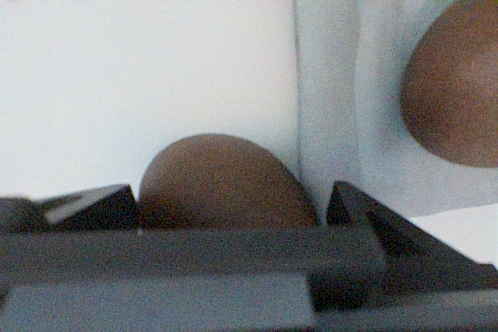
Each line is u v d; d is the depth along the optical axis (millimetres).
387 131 122
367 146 122
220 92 126
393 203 133
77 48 118
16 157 129
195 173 85
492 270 73
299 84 108
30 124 125
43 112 124
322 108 108
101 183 134
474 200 138
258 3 116
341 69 109
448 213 148
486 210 149
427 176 132
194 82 124
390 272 71
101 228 73
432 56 84
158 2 115
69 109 124
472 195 137
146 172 98
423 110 89
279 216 86
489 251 156
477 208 148
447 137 88
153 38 118
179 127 129
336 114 112
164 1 115
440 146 93
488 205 148
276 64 123
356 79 115
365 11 109
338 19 103
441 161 129
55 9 113
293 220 88
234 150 91
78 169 132
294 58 123
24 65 118
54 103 123
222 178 84
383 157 123
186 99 126
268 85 126
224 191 83
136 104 125
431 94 85
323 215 118
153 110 126
